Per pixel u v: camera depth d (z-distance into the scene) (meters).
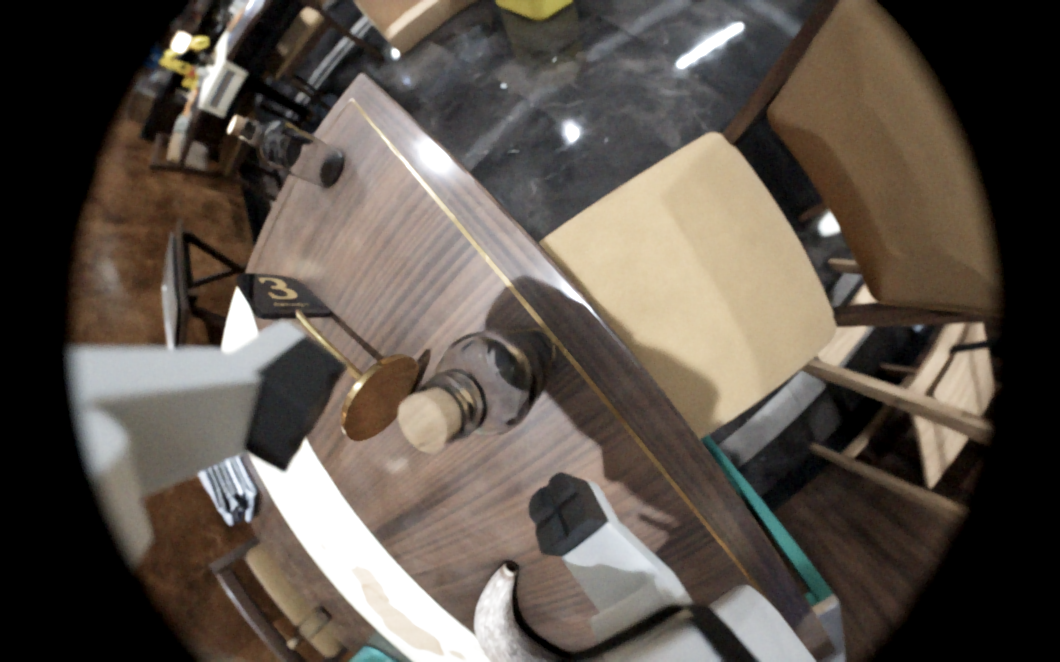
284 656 0.237
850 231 0.228
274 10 1.002
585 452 0.151
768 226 0.331
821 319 0.315
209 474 0.240
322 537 0.241
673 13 0.686
